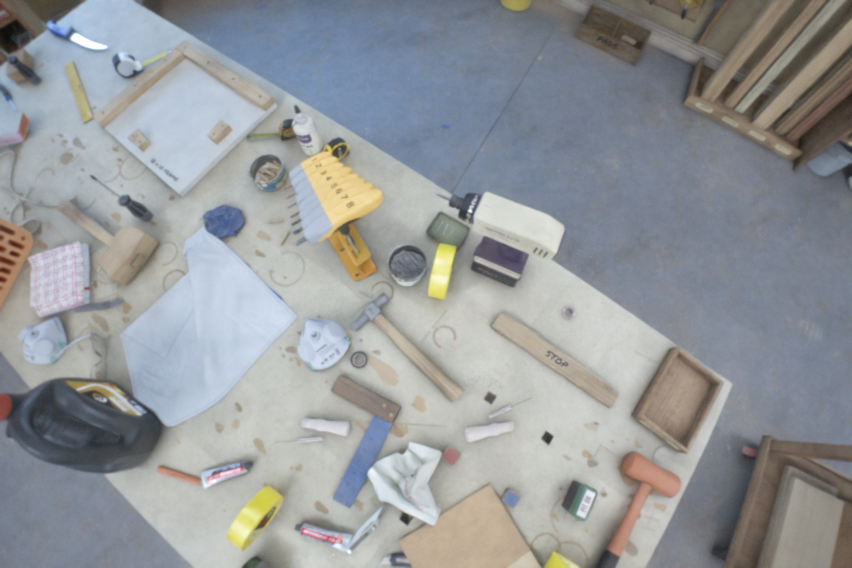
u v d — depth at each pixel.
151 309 0.870
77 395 0.649
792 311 1.830
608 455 0.811
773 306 1.836
